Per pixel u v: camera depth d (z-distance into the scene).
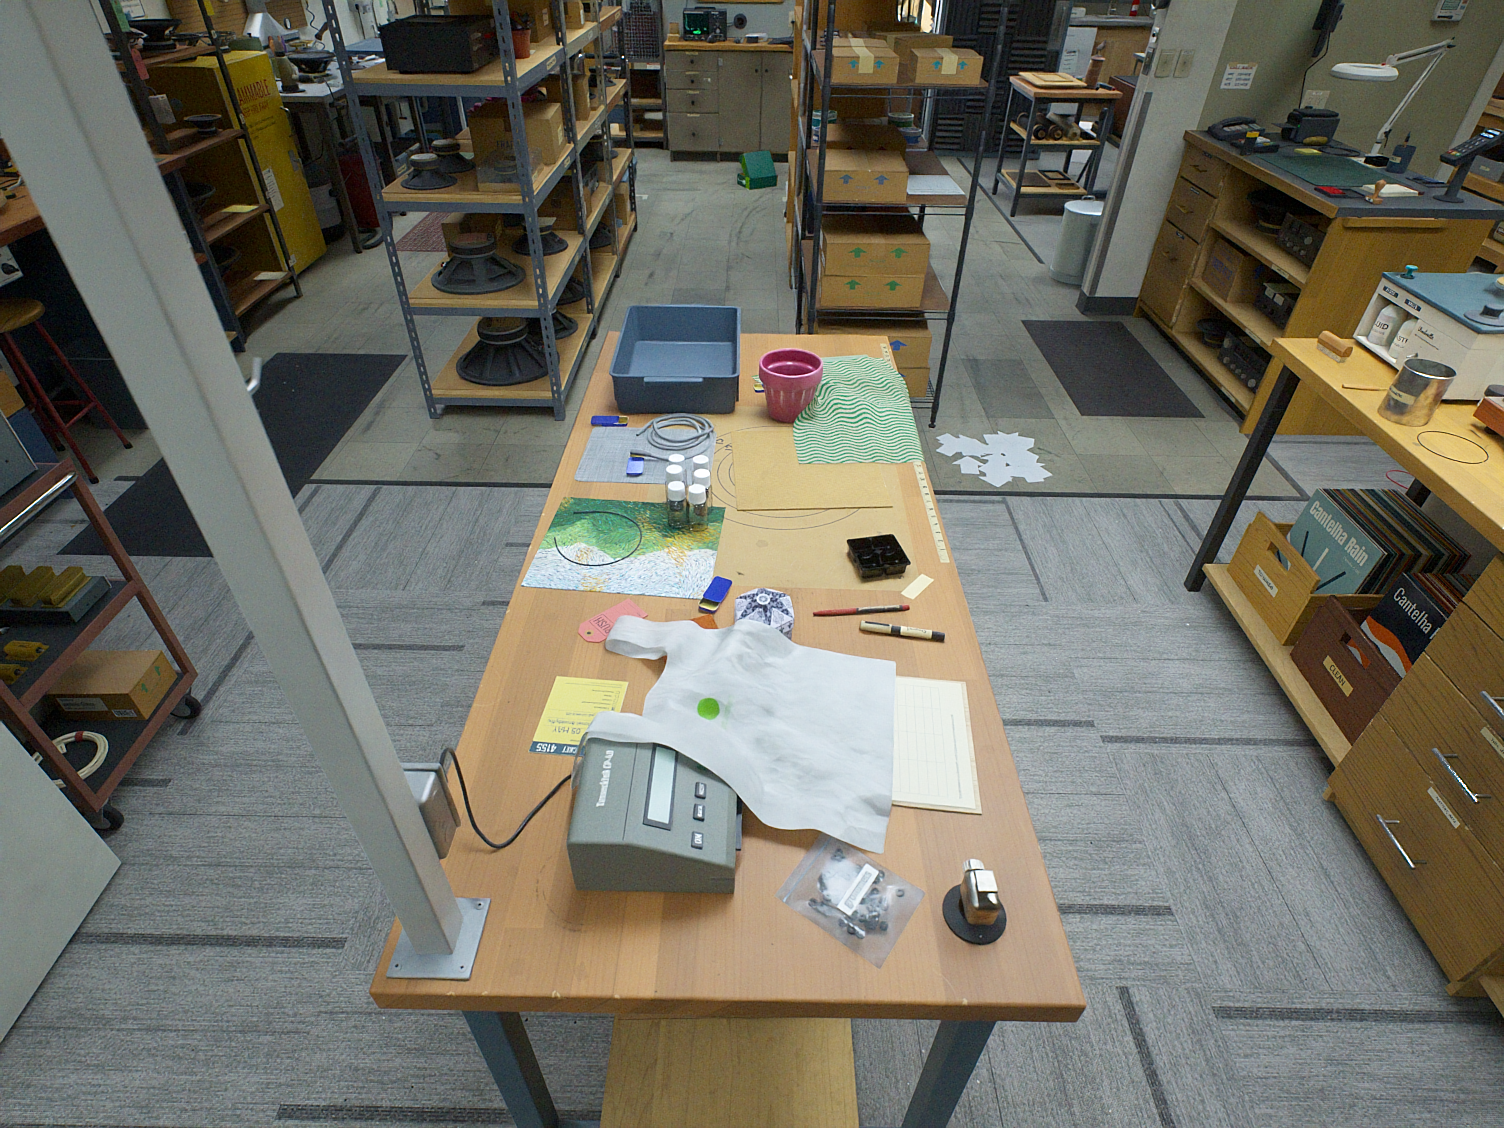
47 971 1.671
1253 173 3.442
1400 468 3.329
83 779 1.901
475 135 3.298
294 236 4.803
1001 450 3.399
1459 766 1.642
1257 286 3.675
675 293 4.760
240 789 2.058
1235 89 3.885
